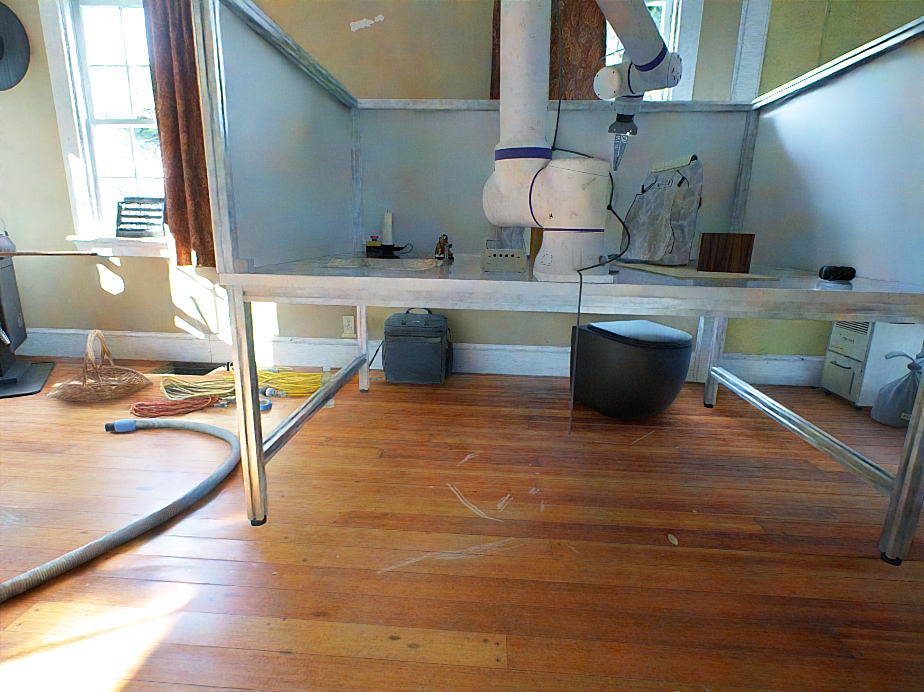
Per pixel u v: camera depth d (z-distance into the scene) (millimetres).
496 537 1453
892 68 1487
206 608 1163
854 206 1624
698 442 2141
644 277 1423
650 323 2492
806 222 1873
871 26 2533
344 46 2724
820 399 2736
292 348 3136
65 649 1044
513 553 1384
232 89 1330
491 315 3020
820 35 2557
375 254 2277
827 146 1769
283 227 1679
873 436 2245
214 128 1220
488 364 3072
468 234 2497
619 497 1686
